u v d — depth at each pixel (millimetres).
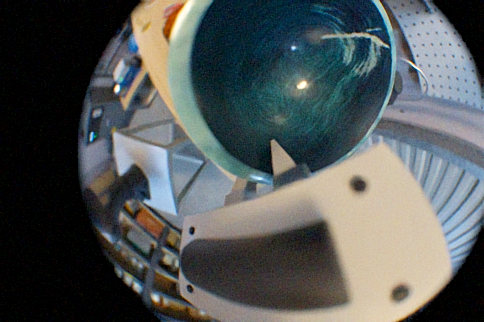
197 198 1251
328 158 121
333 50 102
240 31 55
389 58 66
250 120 103
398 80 134
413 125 253
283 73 136
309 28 82
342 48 93
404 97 245
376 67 84
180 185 1131
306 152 123
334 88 134
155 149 316
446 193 159
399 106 282
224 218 50
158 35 117
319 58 119
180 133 974
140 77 366
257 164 82
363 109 117
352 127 125
